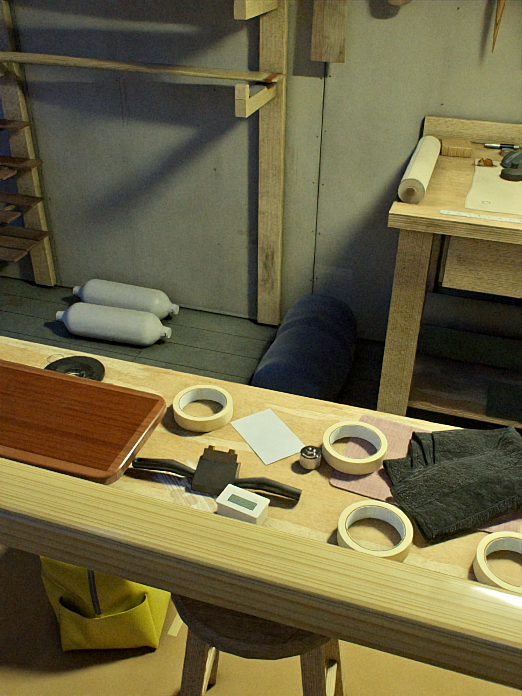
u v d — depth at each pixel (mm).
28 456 948
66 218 2986
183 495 976
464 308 2379
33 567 1840
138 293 2887
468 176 1983
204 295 2973
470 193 1861
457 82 2216
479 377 2225
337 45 2211
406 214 1729
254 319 2958
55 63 2468
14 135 2798
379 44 2229
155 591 1623
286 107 2432
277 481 972
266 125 2448
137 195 2814
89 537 640
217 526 647
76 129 2740
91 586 1500
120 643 1606
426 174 1822
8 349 1293
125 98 2605
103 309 2755
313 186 2556
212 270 2892
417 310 1892
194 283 2956
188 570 615
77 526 645
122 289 2909
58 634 1671
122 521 650
